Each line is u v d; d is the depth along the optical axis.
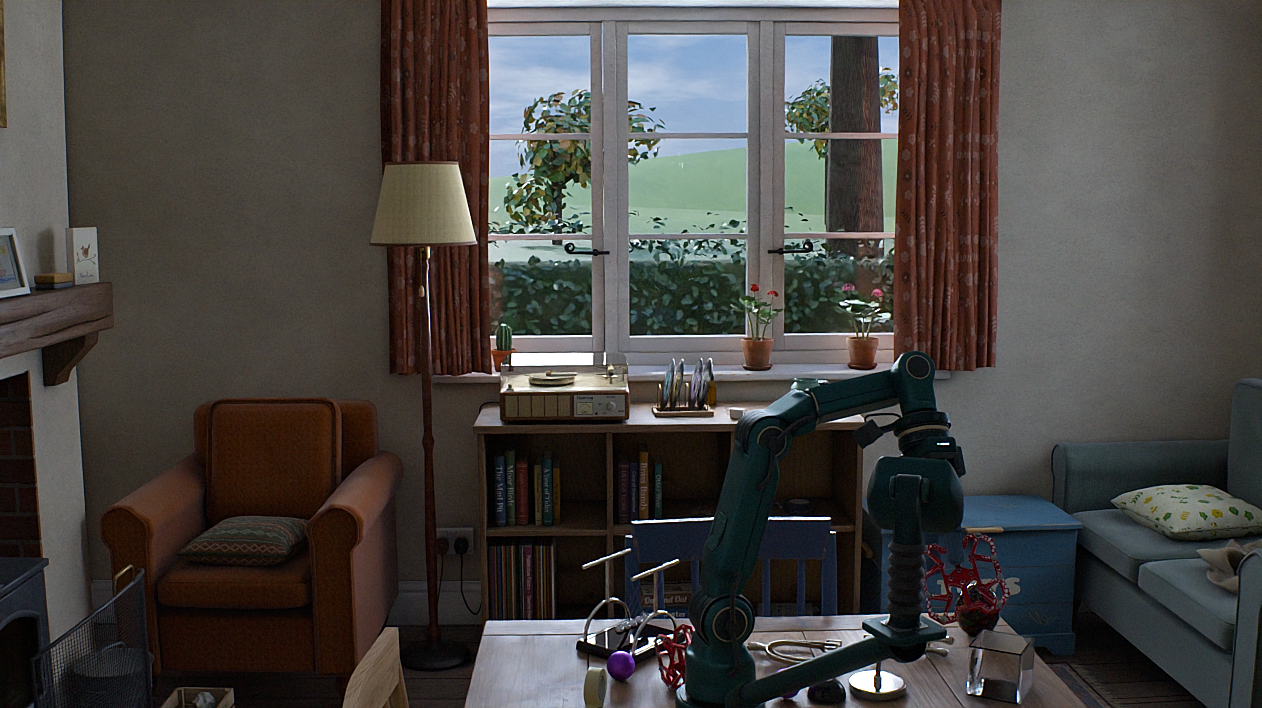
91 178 4.040
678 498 4.166
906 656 1.122
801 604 2.254
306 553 3.587
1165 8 4.040
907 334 4.092
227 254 4.078
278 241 4.076
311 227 4.073
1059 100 4.069
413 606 4.206
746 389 4.161
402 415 4.150
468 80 3.963
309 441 3.799
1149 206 4.116
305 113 4.030
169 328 4.102
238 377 4.126
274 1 3.986
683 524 2.242
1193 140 4.092
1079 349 4.167
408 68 3.949
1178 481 4.039
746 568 1.471
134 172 4.041
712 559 1.476
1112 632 4.041
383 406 4.146
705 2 4.092
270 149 4.041
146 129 4.025
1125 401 4.191
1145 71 4.063
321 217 4.070
